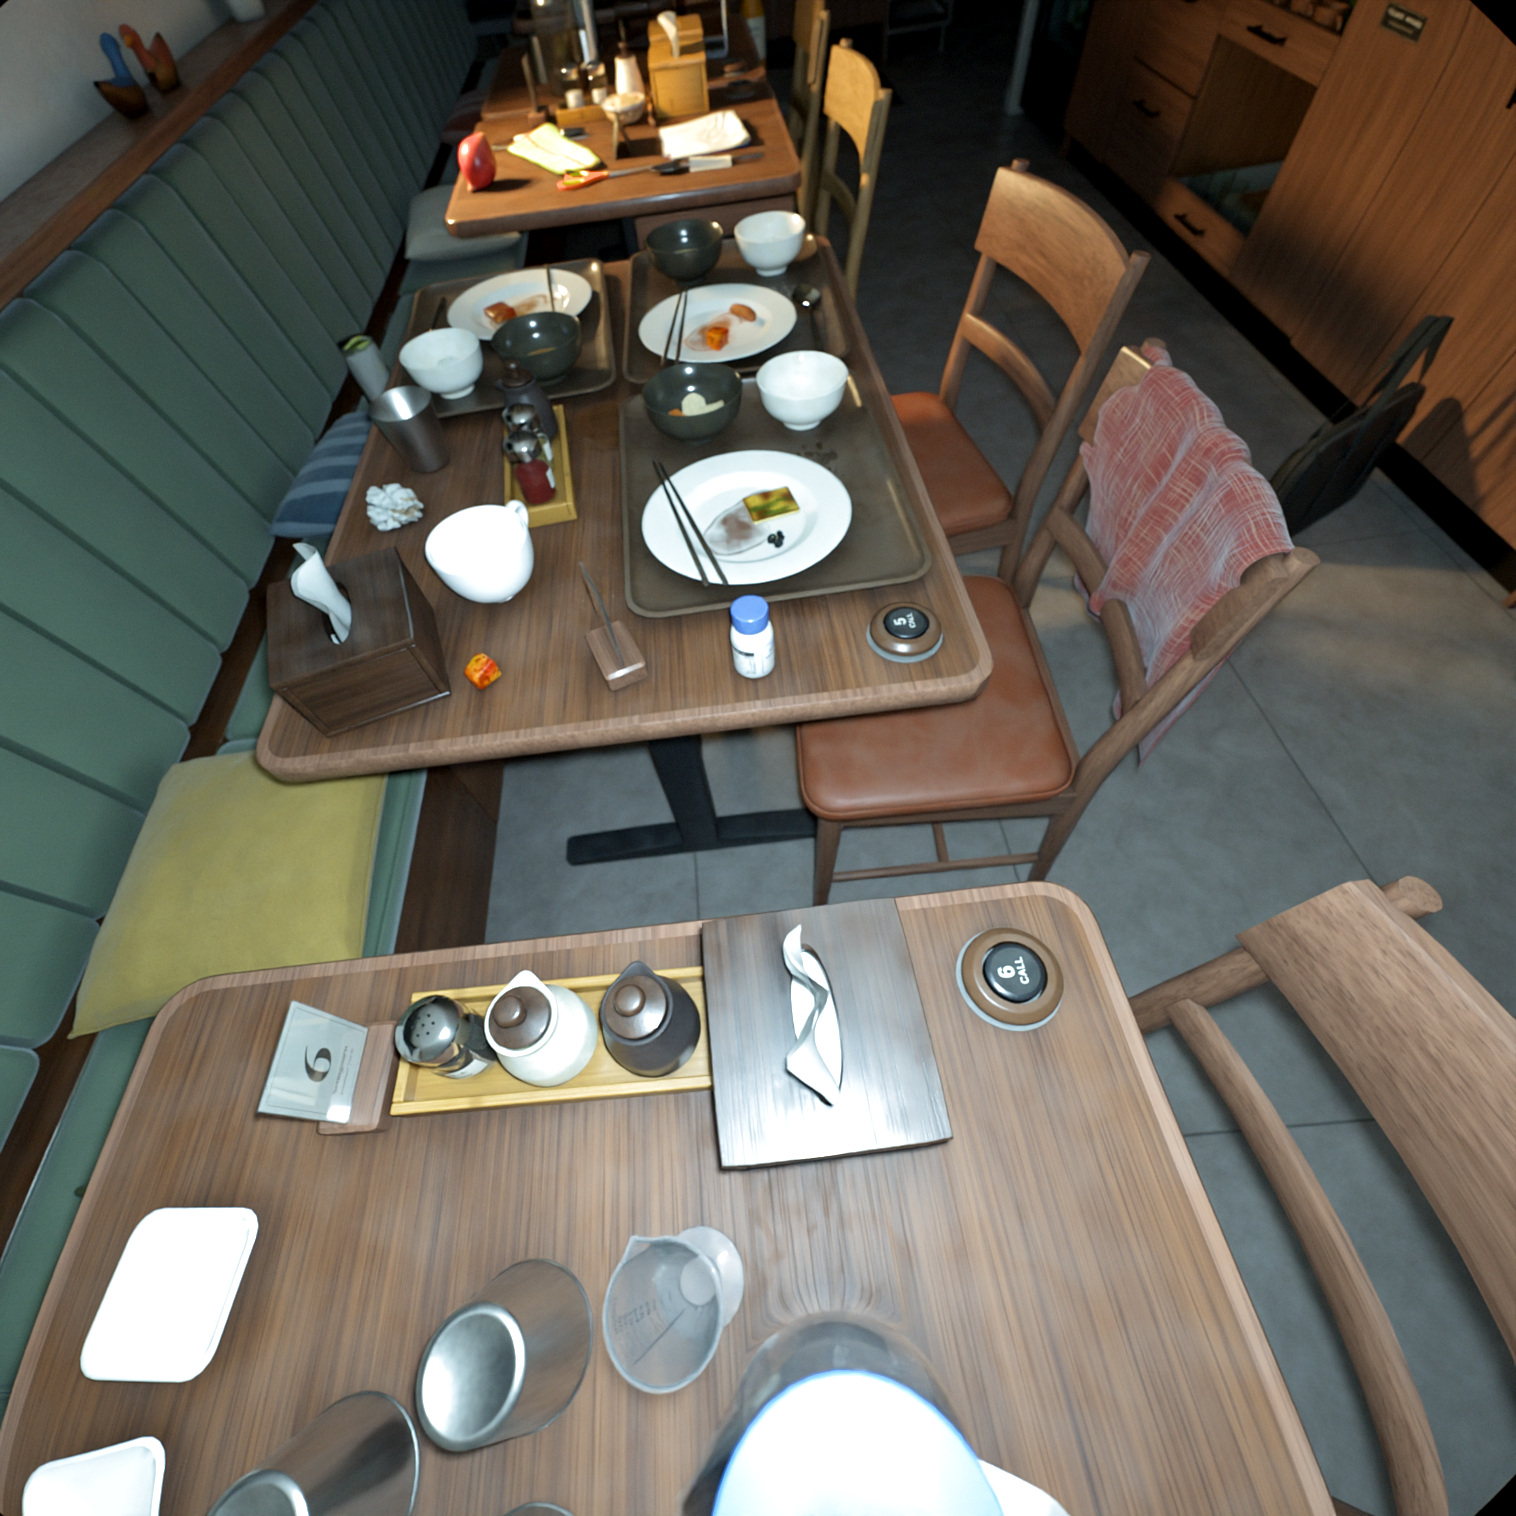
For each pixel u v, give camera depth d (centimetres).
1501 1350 87.9
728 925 42.5
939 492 118.5
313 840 80.5
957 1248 39.4
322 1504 31.1
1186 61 222.6
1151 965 116.4
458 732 63.3
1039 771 87.2
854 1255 39.6
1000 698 93.6
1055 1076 43.7
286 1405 38.3
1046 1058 44.4
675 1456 35.8
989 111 343.7
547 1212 42.0
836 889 128.7
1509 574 152.2
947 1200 40.7
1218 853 126.1
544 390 94.7
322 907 76.4
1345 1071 46.3
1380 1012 43.3
